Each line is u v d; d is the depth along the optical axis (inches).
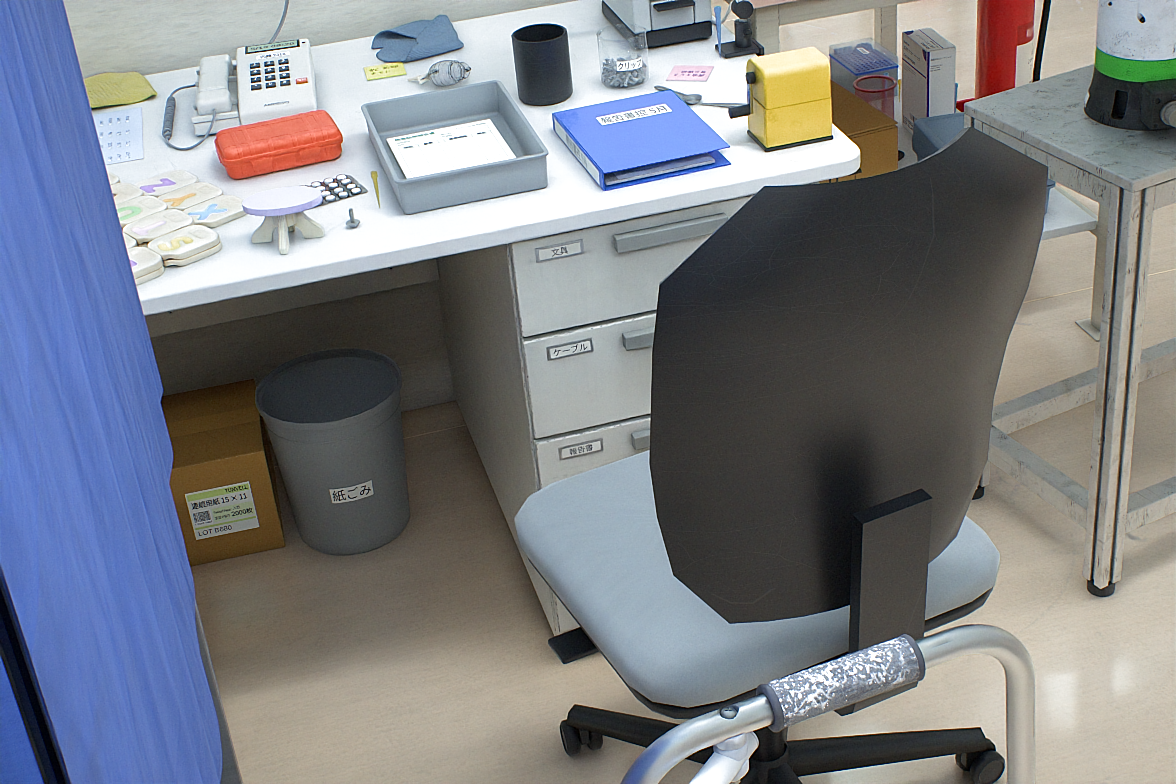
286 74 99.09
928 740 85.99
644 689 71.02
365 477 106.61
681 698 70.27
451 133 93.23
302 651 101.77
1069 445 113.40
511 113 92.41
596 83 98.81
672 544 66.92
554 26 96.81
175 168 93.26
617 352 89.16
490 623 102.52
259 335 118.28
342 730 95.49
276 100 97.15
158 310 80.61
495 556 108.26
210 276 81.42
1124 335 90.59
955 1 189.62
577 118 91.77
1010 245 63.12
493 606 103.90
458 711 96.02
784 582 67.97
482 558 108.20
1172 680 93.22
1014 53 148.81
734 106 93.89
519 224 83.63
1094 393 110.08
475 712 95.83
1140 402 117.12
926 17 186.02
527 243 84.72
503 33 107.62
